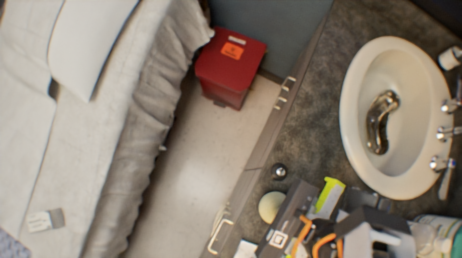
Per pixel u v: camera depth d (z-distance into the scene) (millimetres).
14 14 602
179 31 829
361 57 578
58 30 589
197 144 1462
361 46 604
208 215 1389
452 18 473
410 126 632
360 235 202
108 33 641
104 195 795
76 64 628
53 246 717
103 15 609
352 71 570
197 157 1449
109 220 857
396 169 577
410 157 565
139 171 952
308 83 582
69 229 727
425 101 587
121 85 710
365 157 532
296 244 250
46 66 640
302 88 580
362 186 537
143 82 769
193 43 955
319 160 549
